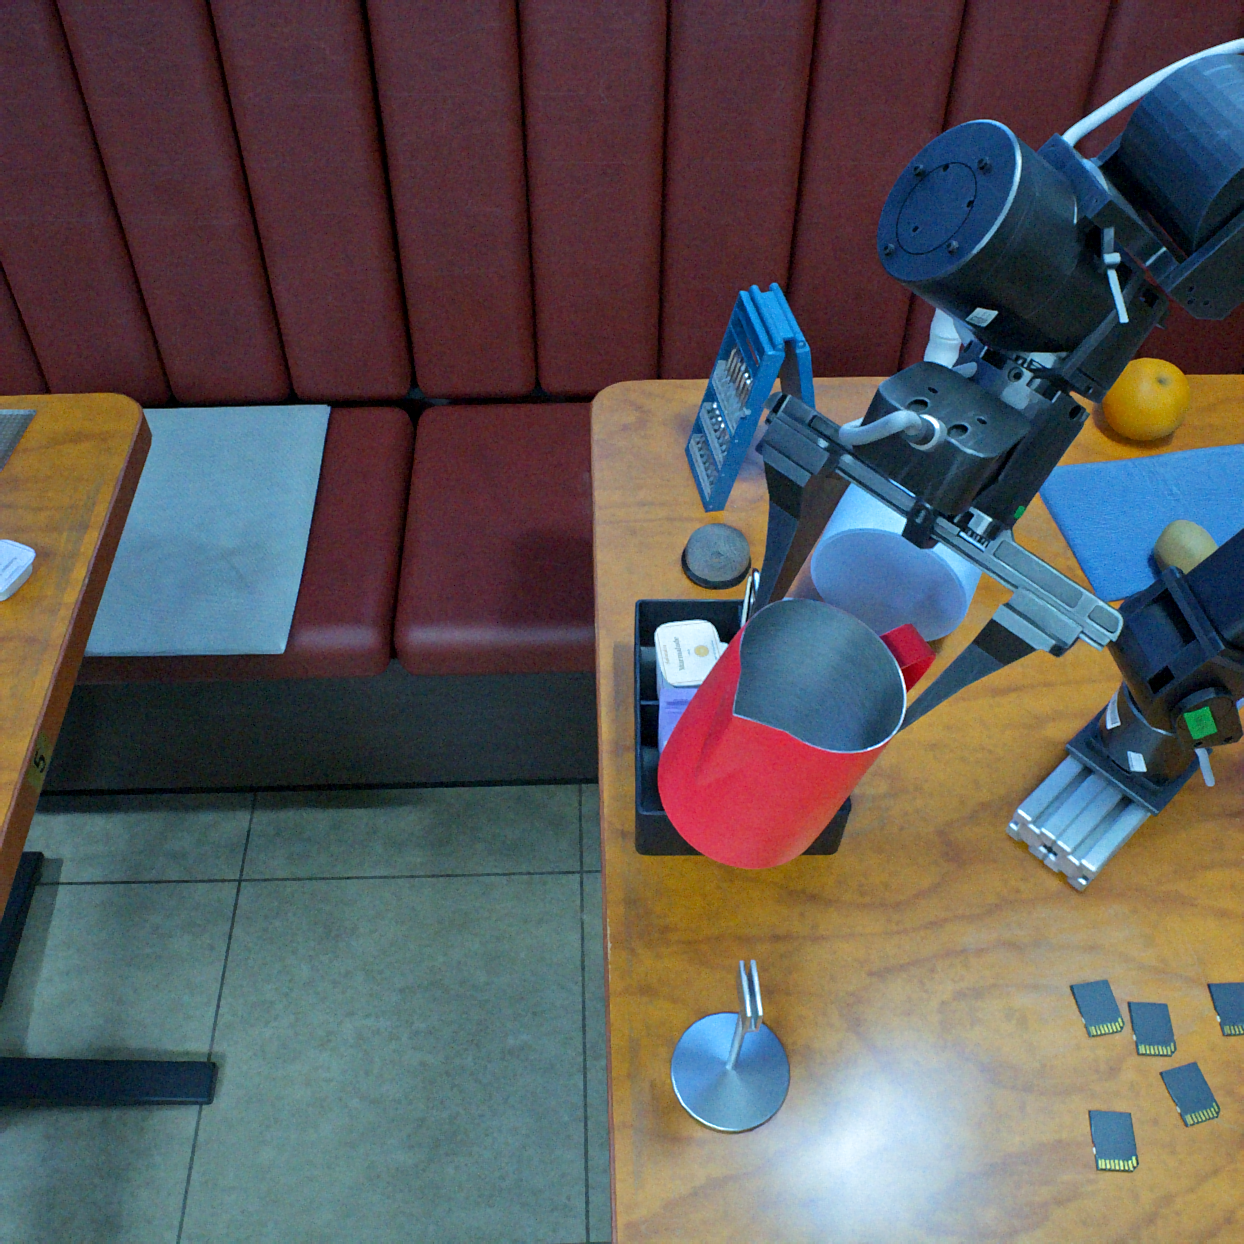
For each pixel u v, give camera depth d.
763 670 0.545
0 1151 1.309
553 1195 1.292
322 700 1.366
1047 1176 0.616
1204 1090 0.642
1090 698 0.818
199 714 1.379
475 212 1.296
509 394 1.471
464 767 1.493
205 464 1.370
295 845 1.568
